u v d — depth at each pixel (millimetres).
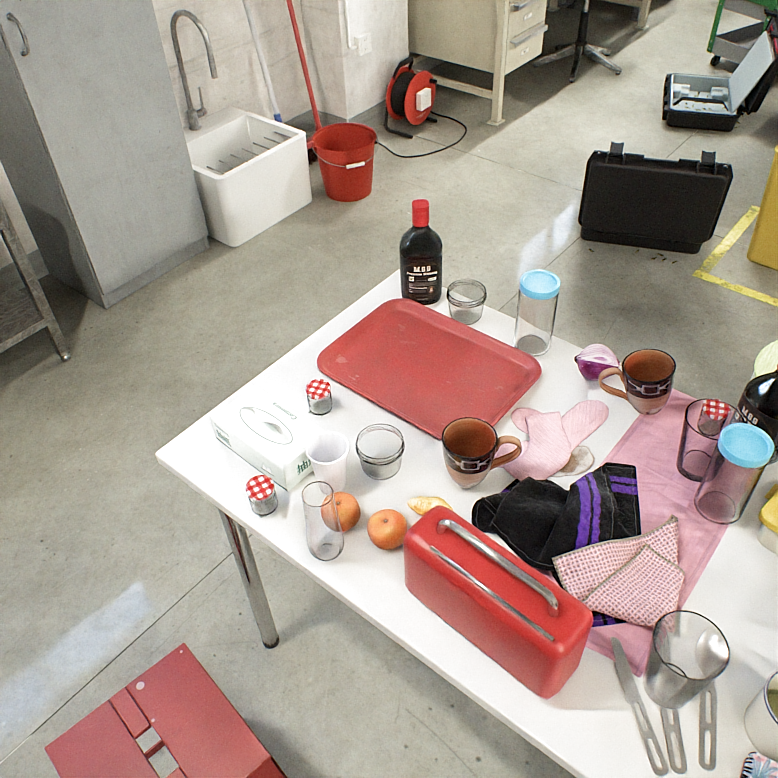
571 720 940
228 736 1203
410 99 3613
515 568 888
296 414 1264
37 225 2760
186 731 1211
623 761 903
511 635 896
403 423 1324
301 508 1197
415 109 3680
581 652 922
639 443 1269
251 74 3356
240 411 1274
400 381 1398
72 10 2201
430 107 3779
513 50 3630
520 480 1219
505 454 1260
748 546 1115
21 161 2513
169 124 2640
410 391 1377
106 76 2375
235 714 1228
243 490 1228
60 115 2311
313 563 1122
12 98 2277
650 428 1293
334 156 3125
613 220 2802
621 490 1193
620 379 1385
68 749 1196
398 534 1109
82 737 1209
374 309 1564
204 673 1281
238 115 3252
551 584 912
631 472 1219
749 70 3636
